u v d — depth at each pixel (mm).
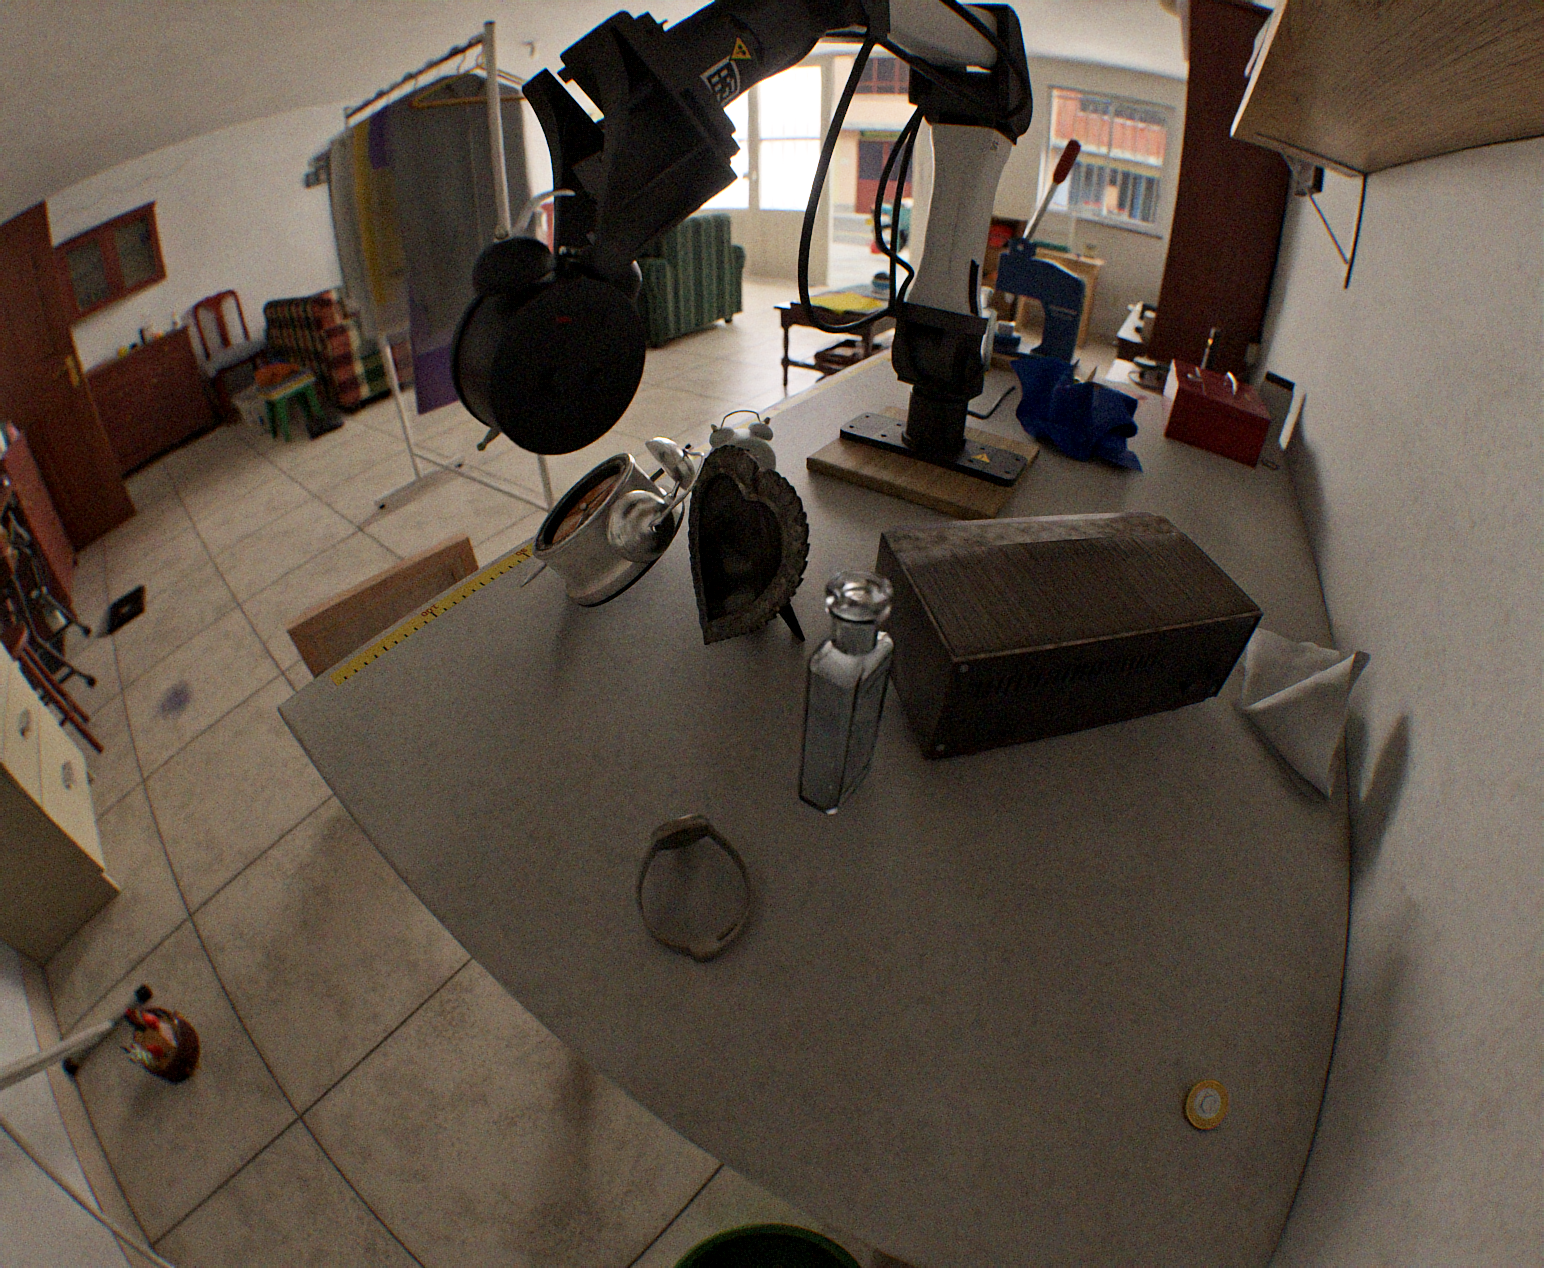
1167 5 890
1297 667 374
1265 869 279
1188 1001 230
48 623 1573
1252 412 684
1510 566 179
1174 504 616
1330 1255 79
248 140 2745
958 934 276
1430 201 262
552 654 433
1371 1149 108
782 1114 211
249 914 949
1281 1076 184
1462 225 213
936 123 445
